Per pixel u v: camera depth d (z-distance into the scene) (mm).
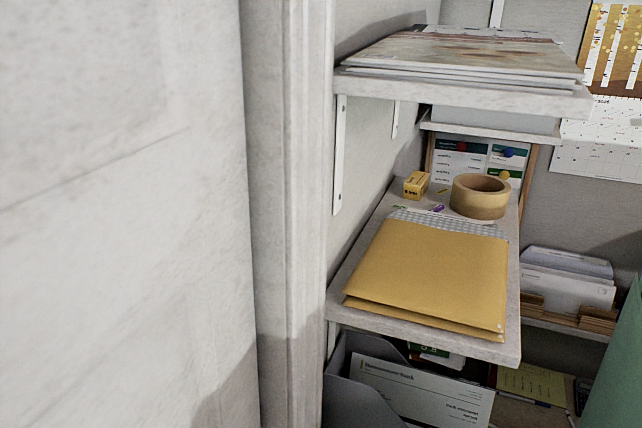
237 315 442
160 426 353
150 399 334
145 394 327
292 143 396
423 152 1334
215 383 427
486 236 691
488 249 658
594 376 1444
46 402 243
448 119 1064
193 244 348
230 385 455
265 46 362
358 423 669
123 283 283
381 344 718
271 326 490
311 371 574
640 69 1068
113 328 281
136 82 267
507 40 593
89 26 229
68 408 268
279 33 354
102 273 265
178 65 298
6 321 213
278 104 379
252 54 369
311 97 412
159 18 281
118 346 299
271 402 543
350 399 654
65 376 252
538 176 1251
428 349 1228
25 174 215
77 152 241
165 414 356
